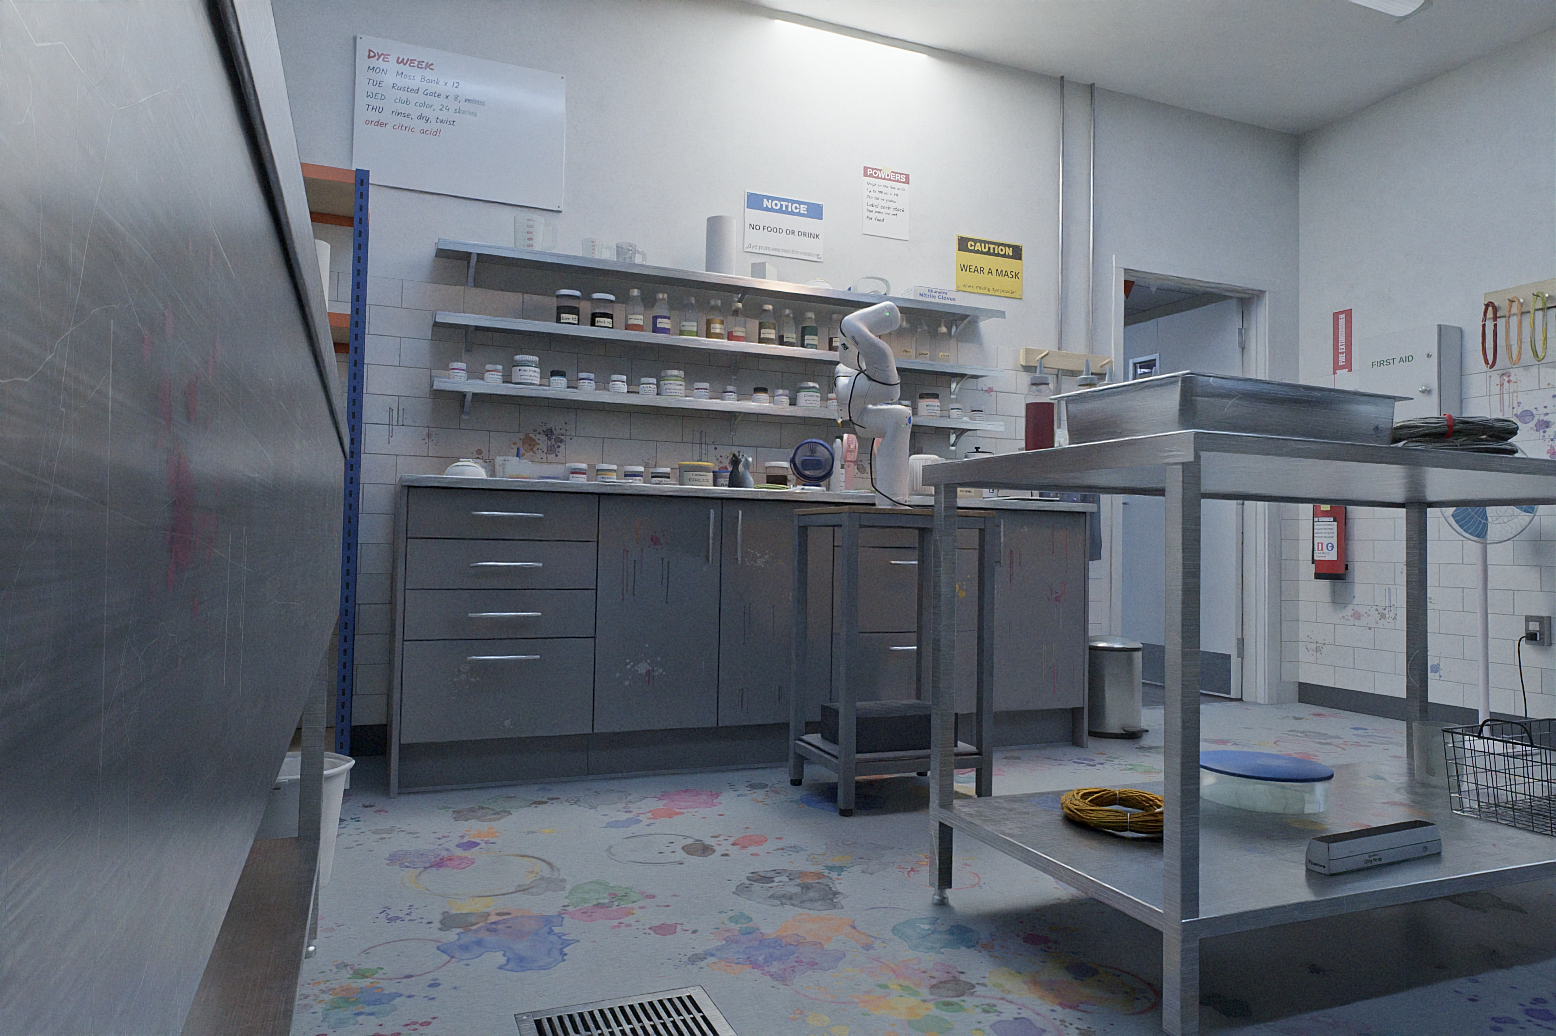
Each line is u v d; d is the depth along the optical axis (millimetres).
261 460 419
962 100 4244
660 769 3107
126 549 190
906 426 2916
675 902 2000
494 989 1597
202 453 272
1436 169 4347
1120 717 3838
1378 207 4594
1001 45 4165
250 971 1191
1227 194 4809
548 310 3546
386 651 3312
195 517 264
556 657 2930
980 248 4254
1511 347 4032
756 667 3168
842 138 4020
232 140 306
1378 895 1566
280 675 554
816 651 3250
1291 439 1480
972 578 3485
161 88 206
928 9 3898
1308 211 4939
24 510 133
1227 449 1434
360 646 3282
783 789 2943
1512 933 1923
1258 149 4895
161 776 231
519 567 2896
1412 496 2360
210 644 298
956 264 4206
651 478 3528
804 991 1612
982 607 2837
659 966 1696
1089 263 4461
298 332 596
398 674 2763
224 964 1208
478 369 3449
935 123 4189
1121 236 4553
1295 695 4890
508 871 2167
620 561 3010
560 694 2931
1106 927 1913
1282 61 4253
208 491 284
